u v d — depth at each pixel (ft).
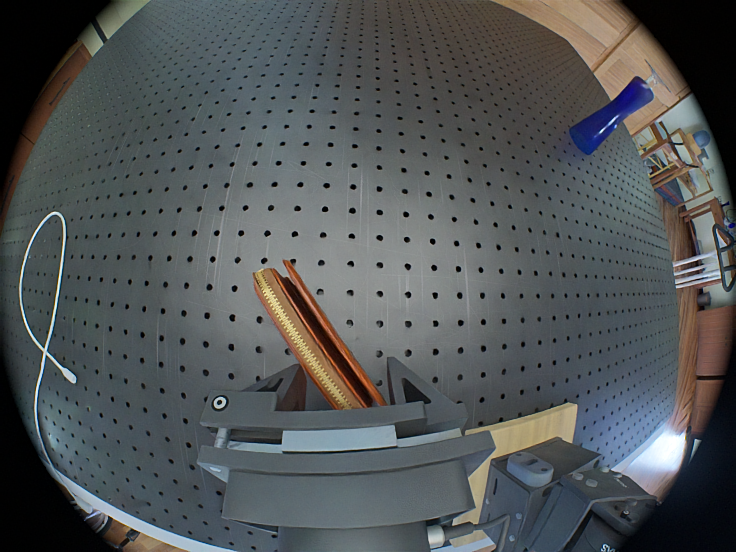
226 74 0.841
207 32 0.910
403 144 0.851
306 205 0.759
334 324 0.702
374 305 0.726
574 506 0.319
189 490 0.524
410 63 0.971
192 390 0.607
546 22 2.233
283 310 0.408
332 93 0.867
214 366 0.633
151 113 0.762
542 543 0.320
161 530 0.451
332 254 0.740
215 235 0.716
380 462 0.222
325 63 0.906
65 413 0.466
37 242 0.563
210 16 0.955
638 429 0.765
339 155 0.809
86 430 0.480
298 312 0.421
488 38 1.179
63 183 0.637
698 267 2.991
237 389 0.630
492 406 0.708
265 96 0.831
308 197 0.765
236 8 0.989
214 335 0.650
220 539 0.490
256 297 0.688
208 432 0.587
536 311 0.792
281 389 0.348
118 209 0.669
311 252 0.733
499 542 0.213
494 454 0.622
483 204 0.844
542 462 0.479
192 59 0.850
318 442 0.250
